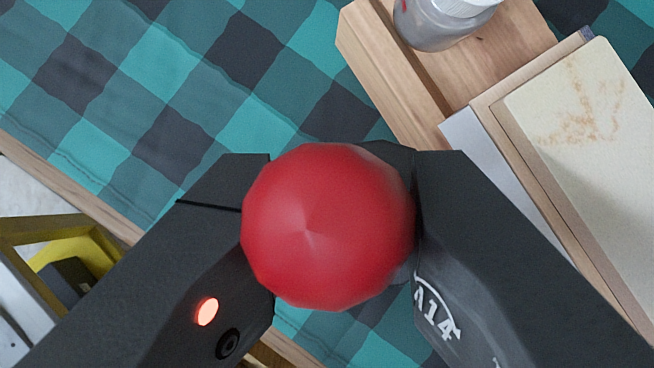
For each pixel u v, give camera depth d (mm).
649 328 157
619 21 235
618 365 56
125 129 226
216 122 227
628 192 154
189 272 70
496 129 166
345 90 230
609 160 154
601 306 62
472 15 159
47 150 224
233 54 228
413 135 200
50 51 226
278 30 230
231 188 84
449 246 71
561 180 154
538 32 191
